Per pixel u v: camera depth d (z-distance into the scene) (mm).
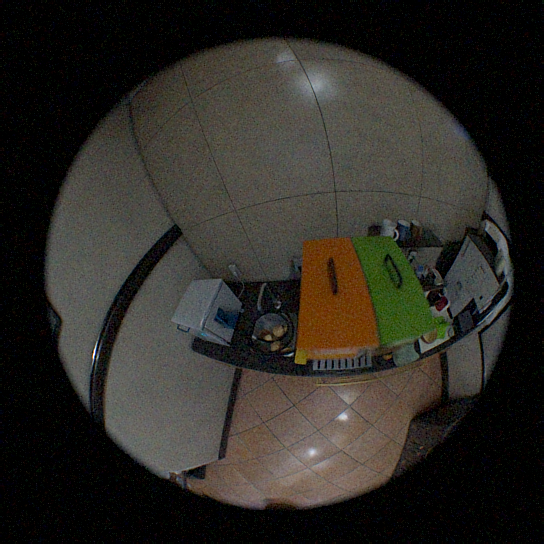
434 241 451
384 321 226
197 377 864
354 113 251
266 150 480
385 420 572
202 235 920
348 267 352
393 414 577
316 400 1073
